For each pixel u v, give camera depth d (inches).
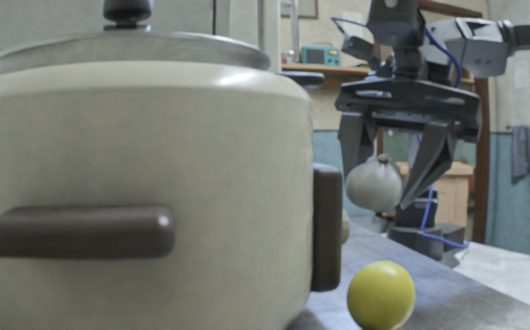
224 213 6.70
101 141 5.68
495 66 17.01
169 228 4.94
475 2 120.99
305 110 8.70
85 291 5.75
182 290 6.32
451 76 15.26
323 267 9.87
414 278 13.20
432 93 14.32
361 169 13.37
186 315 6.37
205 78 6.45
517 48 16.18
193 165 6.32
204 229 6.48
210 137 6.46
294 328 9.97
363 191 13.03
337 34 109.79
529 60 106.96
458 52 16.55
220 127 6.57
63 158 5.56
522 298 22.98
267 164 7.35
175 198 6.19
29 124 5.45
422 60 14.67
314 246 9.84
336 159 112.19
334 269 9.95
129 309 5.95
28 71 5.73
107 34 6.49
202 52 7.59
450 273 13.34
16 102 5.41
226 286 6.79
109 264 5.83
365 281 9.13
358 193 13.15
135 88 5.80
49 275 5.64
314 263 9.87
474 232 130.66
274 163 7.52
